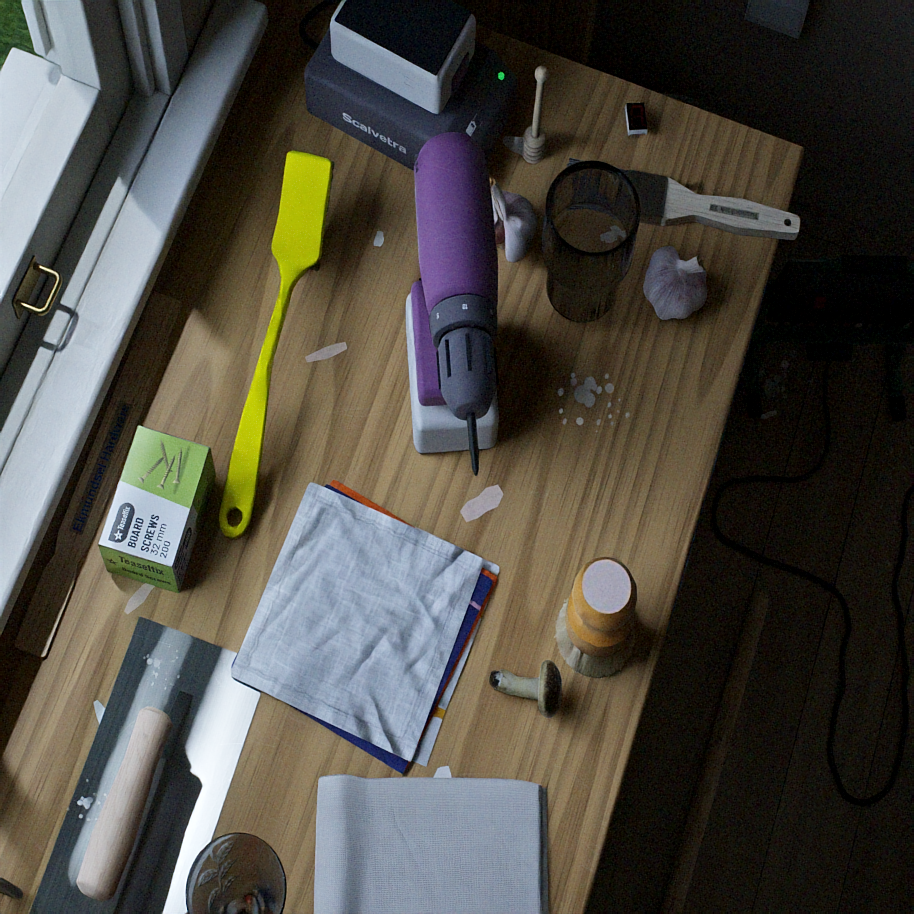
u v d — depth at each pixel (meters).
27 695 1.429
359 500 1.497
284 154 1.624
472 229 1.325
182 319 1.559
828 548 2.364
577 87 1.659
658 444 1.525
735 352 1.560
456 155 1.348
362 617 1.456
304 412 1.528
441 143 1.353
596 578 1.380
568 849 1.394
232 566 1.474
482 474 1.511
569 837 1.397
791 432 2.426
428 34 1.536
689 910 2.181
